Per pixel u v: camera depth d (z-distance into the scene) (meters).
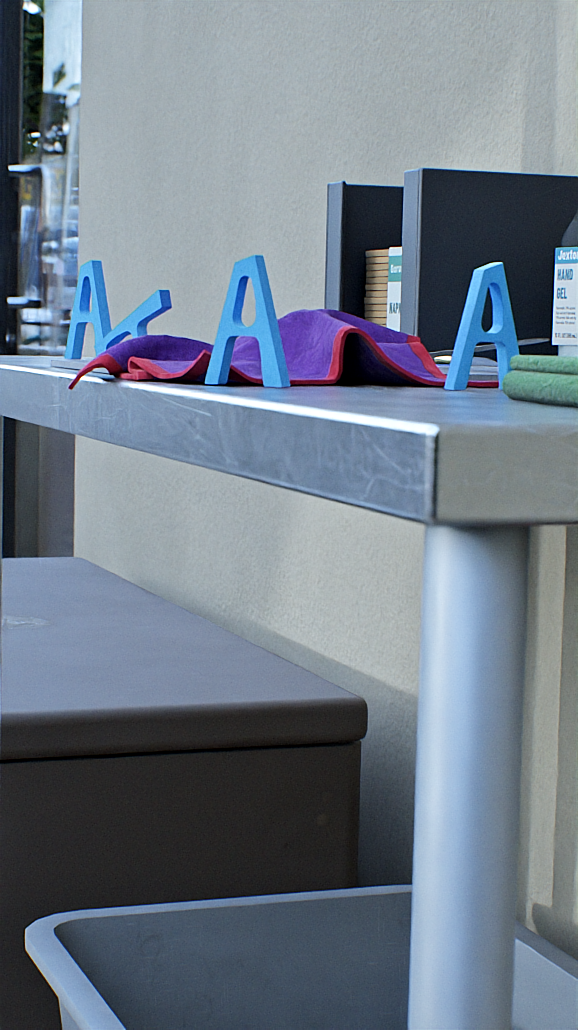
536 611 1.687
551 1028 1.480
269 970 1.625
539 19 1.670
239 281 0.966
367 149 2.038
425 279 1.479
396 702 1.980
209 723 1.789
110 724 1.757
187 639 2.153
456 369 0.980
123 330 1.147
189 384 0.992
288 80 2.262
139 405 0.991
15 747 1.730
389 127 1.982
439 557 0.690
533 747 1.695
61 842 1.761
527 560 0.696
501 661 0.689
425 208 1.474
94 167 3.116
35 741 1.735
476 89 1.789
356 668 2.082
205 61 2.560
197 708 1.788
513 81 1.718
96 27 3.095
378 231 1.671
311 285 2.198
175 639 2.151
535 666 1.690
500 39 1.741
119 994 1.582
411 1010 0.716
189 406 0.910
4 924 1.751
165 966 1.595
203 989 1.606
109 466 3.047
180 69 2.666
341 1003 1.646
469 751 0.690
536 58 1.676
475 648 0.686
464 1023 0.699
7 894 1.749
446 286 1.486
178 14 2.673
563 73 1.631
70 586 2.555
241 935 1.617
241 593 2.443
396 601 1.977
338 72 2.113
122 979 1.583
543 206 1.506
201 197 2.582
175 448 0.932
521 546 0.691
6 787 1.739
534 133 1.681
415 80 1.919
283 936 1.629
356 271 1.668
